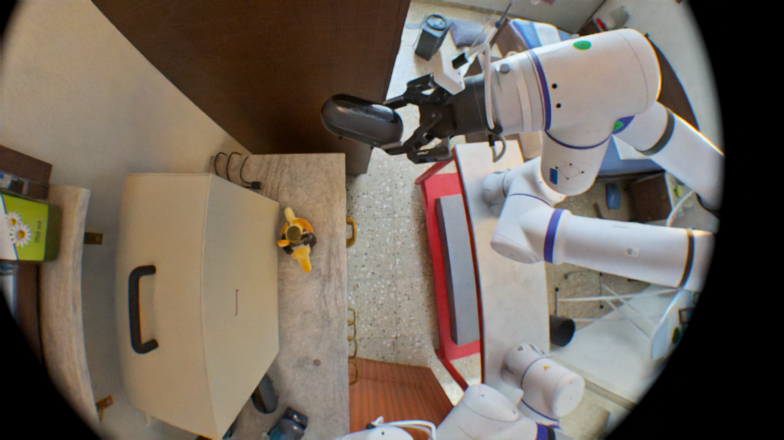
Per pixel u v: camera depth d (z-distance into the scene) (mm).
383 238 1390
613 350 652
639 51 106
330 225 604
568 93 163
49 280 134
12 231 87
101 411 131
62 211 165
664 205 955
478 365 1097
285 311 528
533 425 154
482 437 163
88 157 259
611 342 728
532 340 616
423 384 914
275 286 531
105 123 295
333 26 374
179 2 277
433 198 1321
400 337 1189
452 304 1064
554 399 330
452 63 211
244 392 276
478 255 738
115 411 163
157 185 289
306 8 333
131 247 256
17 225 94
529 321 644
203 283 250
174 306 235
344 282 556
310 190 634
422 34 1637
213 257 283
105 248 279
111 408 160
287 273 561
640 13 1073
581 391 317
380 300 1267
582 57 147
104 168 295
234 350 287
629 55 114
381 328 1210
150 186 288
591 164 210
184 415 176
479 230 768
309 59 457
